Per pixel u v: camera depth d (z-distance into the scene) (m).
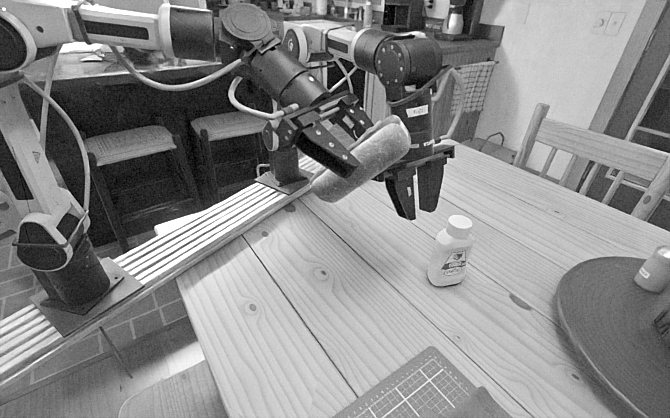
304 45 0.590
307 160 1.045
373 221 0.841
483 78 2.421
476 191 0.975
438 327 0.588
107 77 1.305
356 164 0.394
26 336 0.518
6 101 0.401
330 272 0.690
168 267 0.648
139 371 1.287
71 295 0.543
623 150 1.020
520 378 0.514
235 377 0.504
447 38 2.394
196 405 0.760
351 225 0.825
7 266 1.724
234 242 0.761
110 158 1.386
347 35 0.518
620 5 1.865
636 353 0.512
